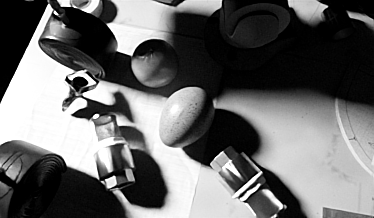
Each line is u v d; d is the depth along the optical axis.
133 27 0.457
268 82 0.412
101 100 0.417
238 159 0.337
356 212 0.350
